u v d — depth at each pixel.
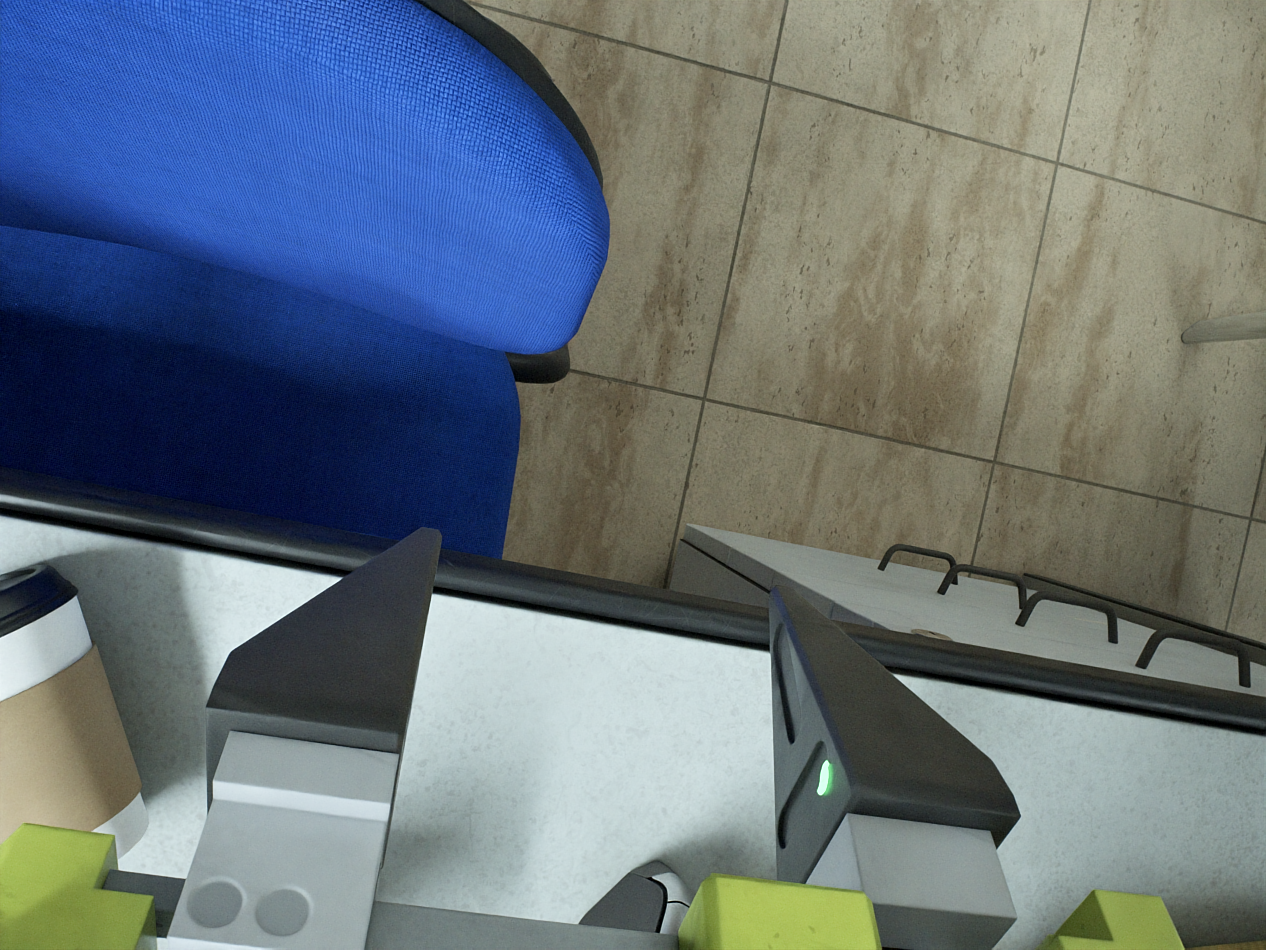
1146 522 1.302
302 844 0.135
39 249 0.643
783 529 1.227
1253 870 0.503
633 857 0.452
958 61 1.224
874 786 0.154
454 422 0.691
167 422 0.661
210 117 0.363
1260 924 0.506
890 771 0.157
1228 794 0.498
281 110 0.344
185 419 0.663
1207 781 0.495
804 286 1.212
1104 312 1.274
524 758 0.442
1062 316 1.266
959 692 0.472
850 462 1.235
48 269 0.645
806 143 1.202
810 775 0.172
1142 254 1.278
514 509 1.176
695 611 0.451
